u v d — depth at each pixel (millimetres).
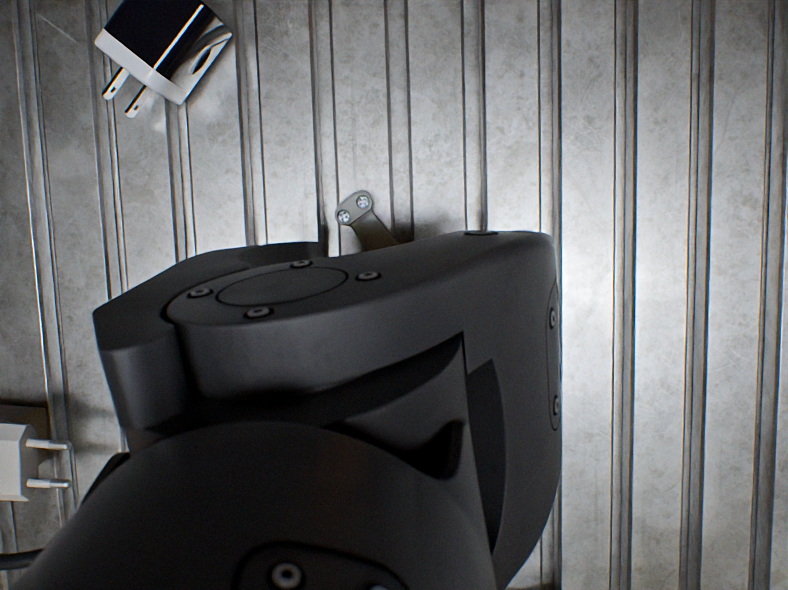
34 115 275
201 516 56
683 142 261
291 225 269
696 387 280
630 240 269
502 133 262
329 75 273
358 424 82
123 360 82
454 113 262
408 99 263
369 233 261
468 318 108
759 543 287
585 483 279
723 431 274
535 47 258
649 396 273
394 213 279
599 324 270
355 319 90
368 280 102
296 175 267
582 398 274
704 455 276
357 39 260
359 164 265
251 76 274
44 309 278
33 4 263
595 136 261
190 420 86
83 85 265
